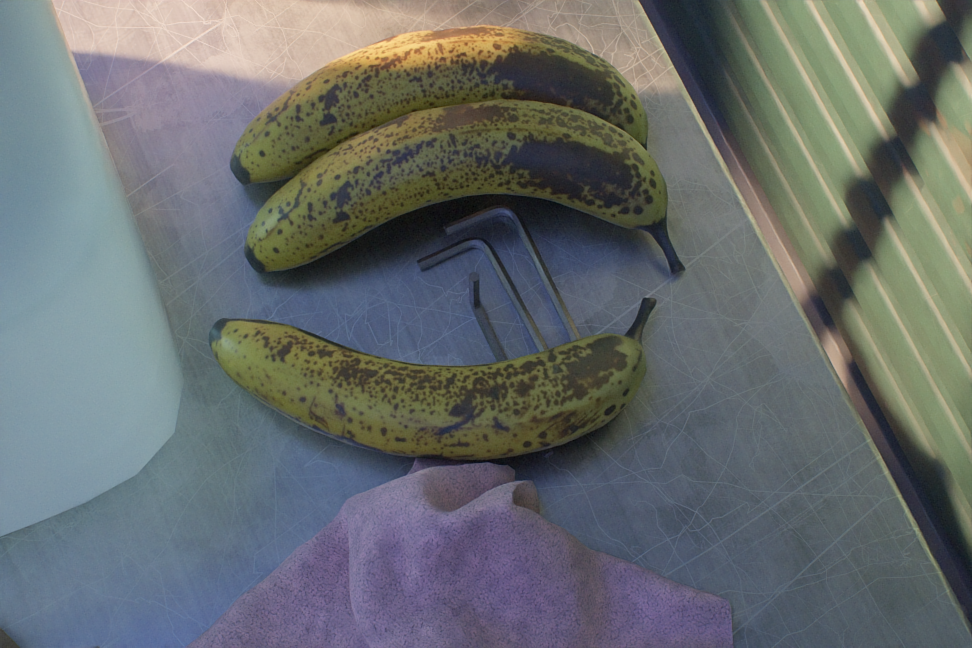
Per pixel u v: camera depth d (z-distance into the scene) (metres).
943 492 1.532
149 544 0.824
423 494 0.784
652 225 0.855
